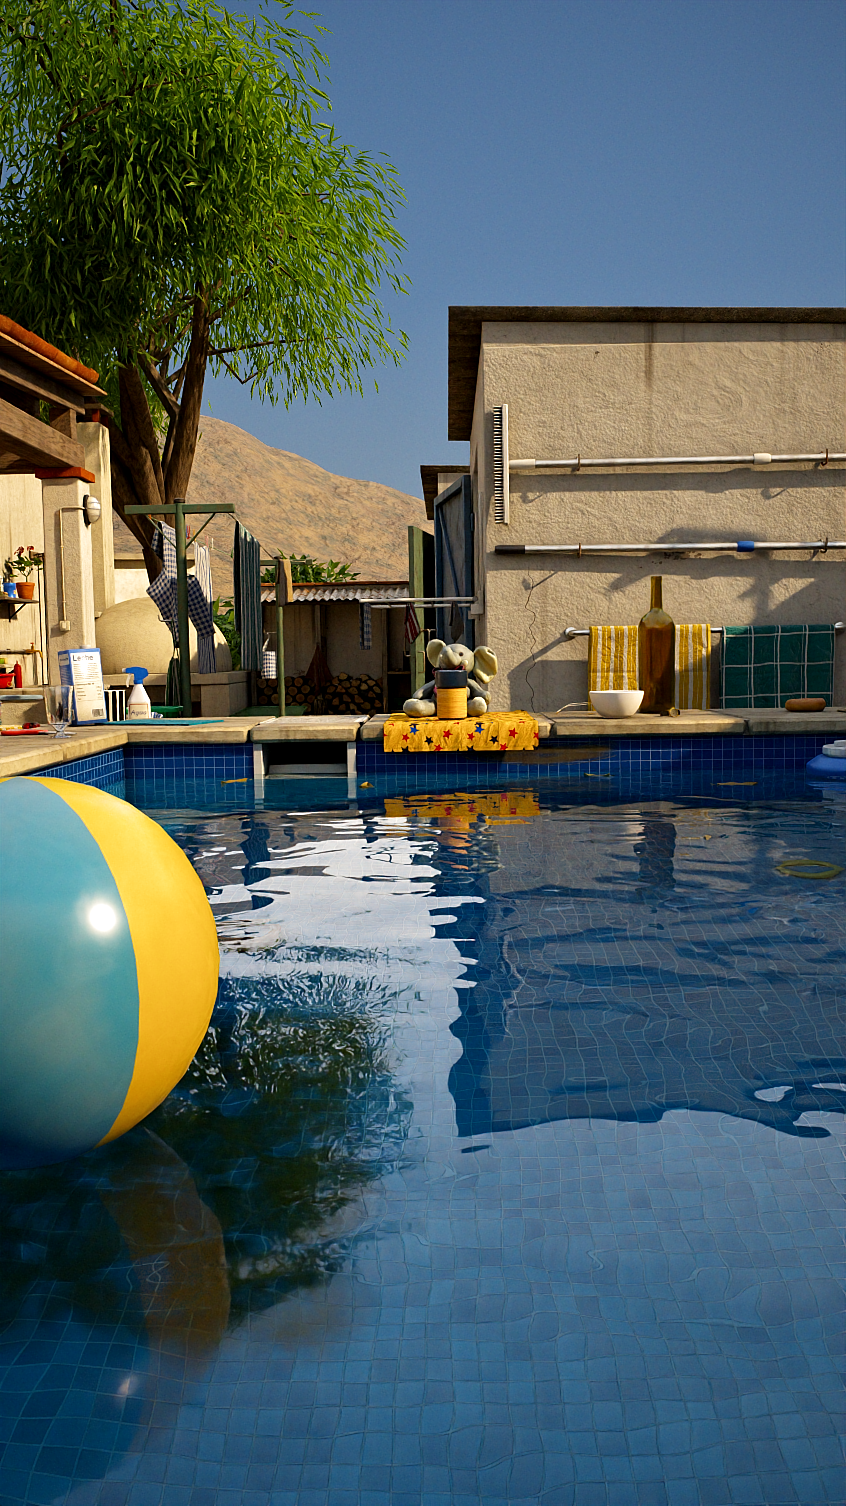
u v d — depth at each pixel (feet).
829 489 14.615
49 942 2.037
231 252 35.799
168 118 28.707
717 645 14.796
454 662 10.503
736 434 14.590
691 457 14.479
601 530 14.719
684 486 14.657
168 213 30.020
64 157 29.616
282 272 38.667
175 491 41.384
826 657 14.463
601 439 14.631
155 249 32.855
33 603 31.526
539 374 14.585
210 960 2.321
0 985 2.001
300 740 9.685
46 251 31.509
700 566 14.729
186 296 44.873
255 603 20.353
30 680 32.710
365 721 10.511
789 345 14.489
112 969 2.082
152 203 30.953
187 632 18.049
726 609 14.760
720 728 9.578
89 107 29.095
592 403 14.597
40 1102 2.060
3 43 35.042
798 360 14.500
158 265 32.044
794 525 14.661
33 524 33.172
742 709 11.059
